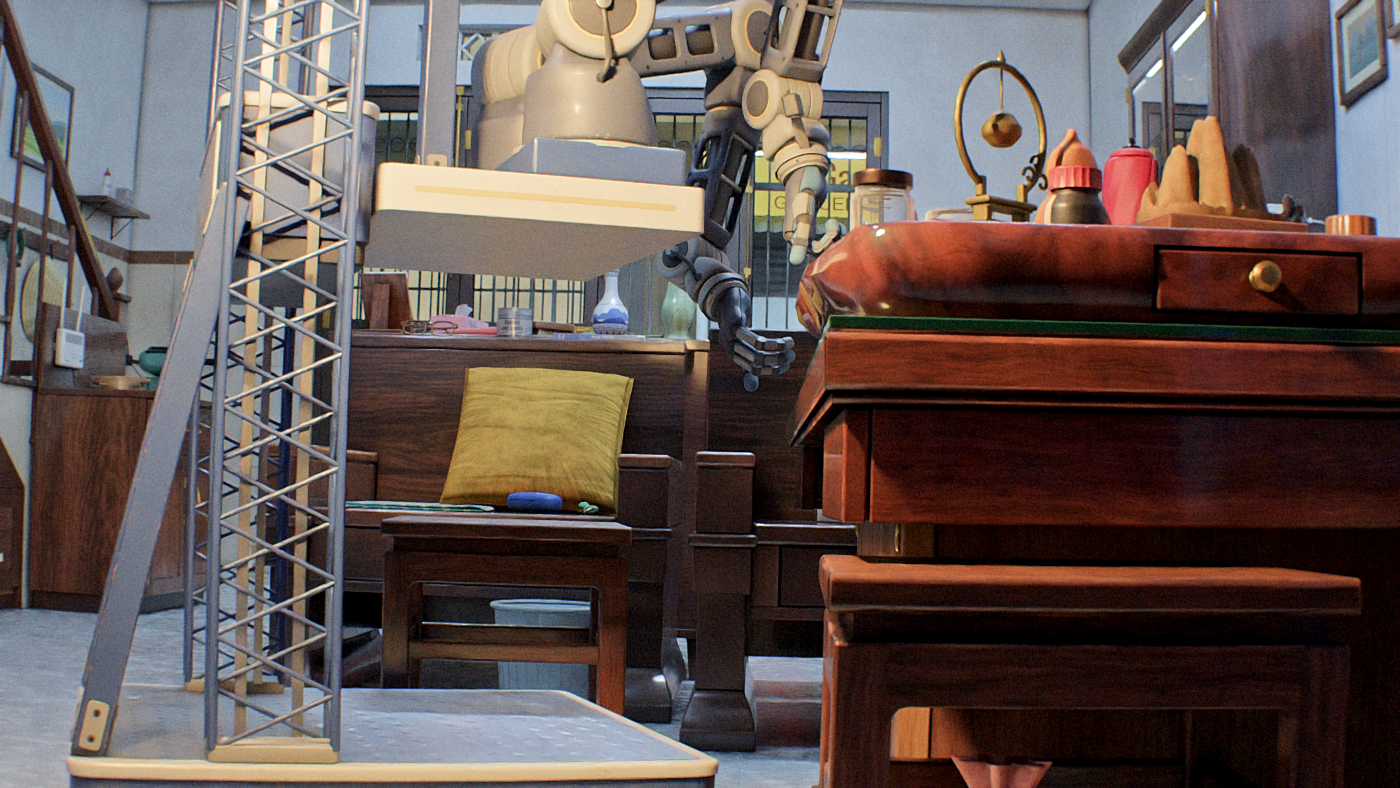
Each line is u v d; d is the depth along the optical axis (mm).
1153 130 5630
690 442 4029
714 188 2211
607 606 2268
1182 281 1181
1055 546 1536
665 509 3249
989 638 1030
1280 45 4552
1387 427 1173
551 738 1727
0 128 6762
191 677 1959
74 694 3190
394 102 8446
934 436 1187
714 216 2220
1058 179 1305
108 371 5749
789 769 2696
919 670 1020
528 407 3695
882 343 1178
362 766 1504
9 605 5070
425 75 1848
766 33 1973
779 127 1942
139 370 8358
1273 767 1511
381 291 4153
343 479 1524
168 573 5330
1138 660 1012
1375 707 1511
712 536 2893
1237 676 1006
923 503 1184
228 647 4314
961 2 8279
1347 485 1171
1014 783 1105
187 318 1501
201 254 1509
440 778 1522
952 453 1186
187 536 1971
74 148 7622
